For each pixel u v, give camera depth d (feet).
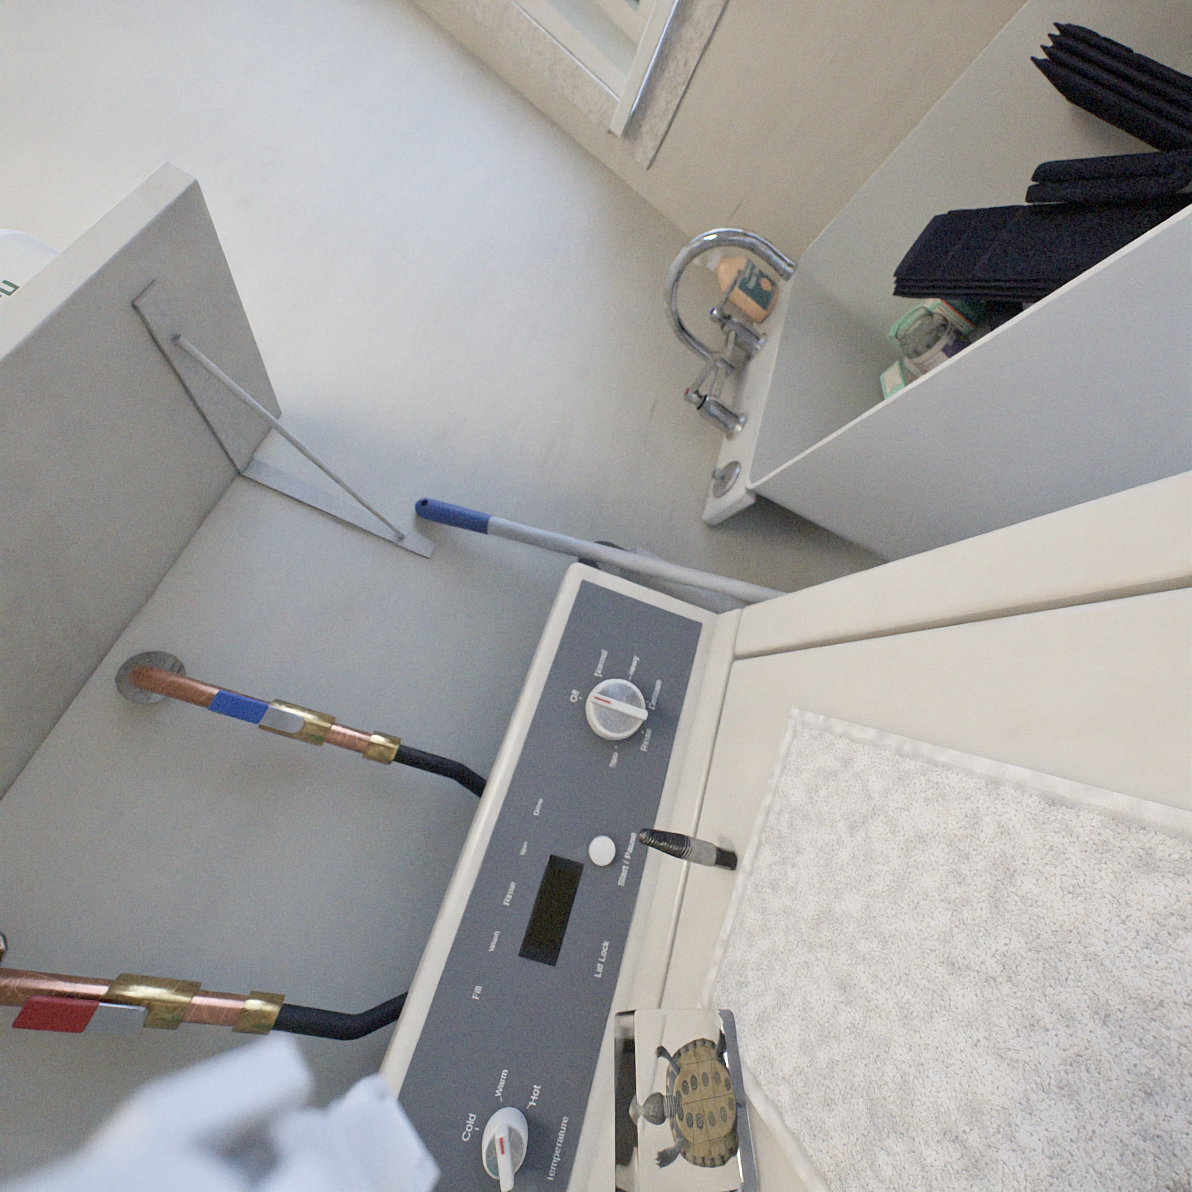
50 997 1.151
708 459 2.828
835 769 1.016
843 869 0.910
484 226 2.449
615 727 1.457
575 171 2.832
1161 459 1.608
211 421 1.418
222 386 1.416
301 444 1.457
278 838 1.560
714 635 1.702
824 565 3.105
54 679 1.293
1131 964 0.557
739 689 1.442
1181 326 1.235
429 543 1.967
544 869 1.356
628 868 1.403
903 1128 0.676
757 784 1.216
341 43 2.295
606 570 2.345
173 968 1.390
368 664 1.786
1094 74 1.715
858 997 0.796
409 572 1.922
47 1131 1.227
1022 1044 0.607
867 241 2.795
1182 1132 0.484
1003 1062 0.616
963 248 2.013
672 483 2.660
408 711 1.813
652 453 2.640
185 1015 1.289
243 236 1.906
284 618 1.696
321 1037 1.398
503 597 2.078
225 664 1.593
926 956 0.736
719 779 1.353
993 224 2.004
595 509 2.391
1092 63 1.772
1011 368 1.444
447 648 1.927
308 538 1.784
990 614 0.899
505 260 2.464
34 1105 1.226
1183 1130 0.484
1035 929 0.641
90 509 1.151
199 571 1.614
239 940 1.466
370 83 2.322
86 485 1.108
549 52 2.556
